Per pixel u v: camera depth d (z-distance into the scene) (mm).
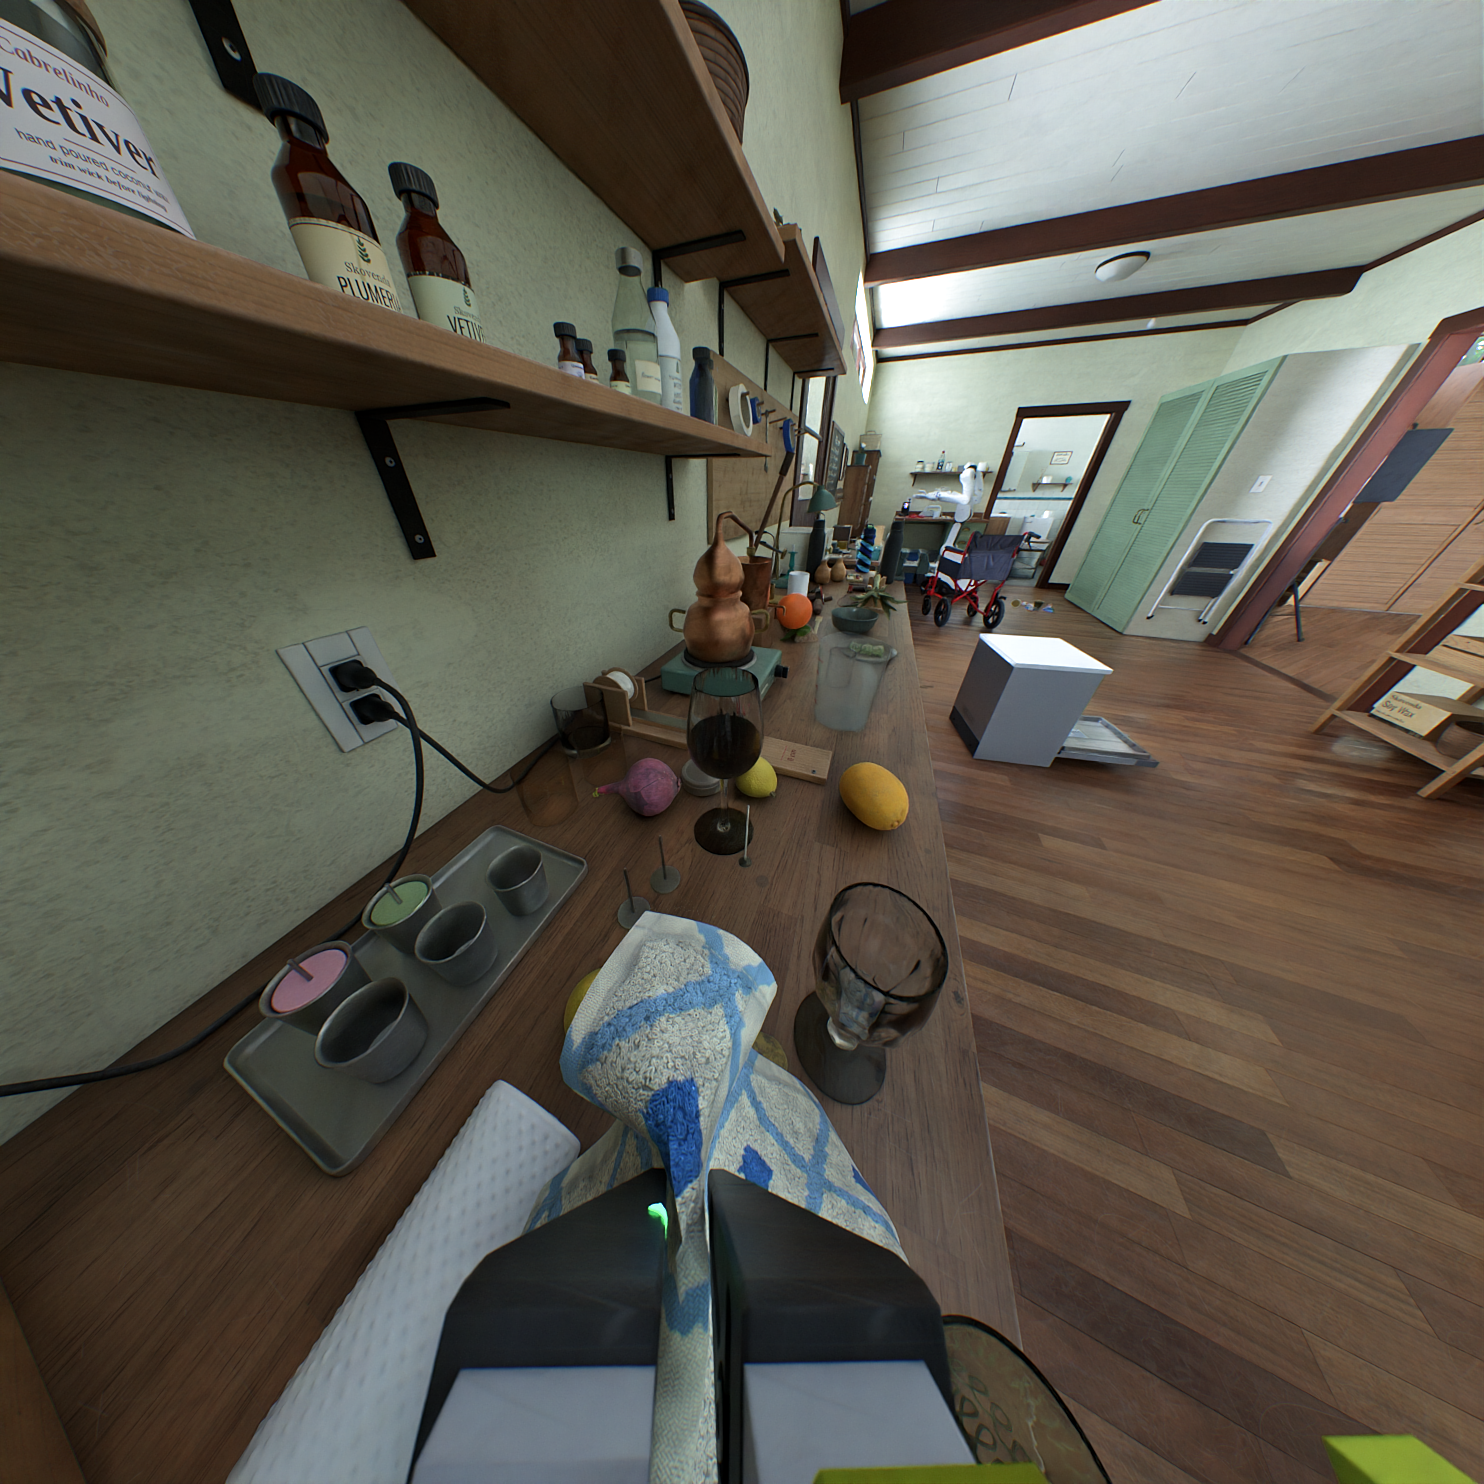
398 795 434
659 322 540
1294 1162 804
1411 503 3954
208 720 293
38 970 247
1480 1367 617
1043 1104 880
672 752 606
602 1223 63
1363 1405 591
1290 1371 614
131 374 224
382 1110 257
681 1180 81
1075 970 1123
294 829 354
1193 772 1903
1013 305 3442
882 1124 252
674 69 366
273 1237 214
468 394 273
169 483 257
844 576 1678
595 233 537
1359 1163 803
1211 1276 688
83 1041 268
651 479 776
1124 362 4135
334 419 326
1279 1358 623
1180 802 1722
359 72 302
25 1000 245
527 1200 191
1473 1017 1024
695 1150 85
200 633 282
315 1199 226
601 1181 134
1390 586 4265
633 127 425
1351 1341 636
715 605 693
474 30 334
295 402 299
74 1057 266
